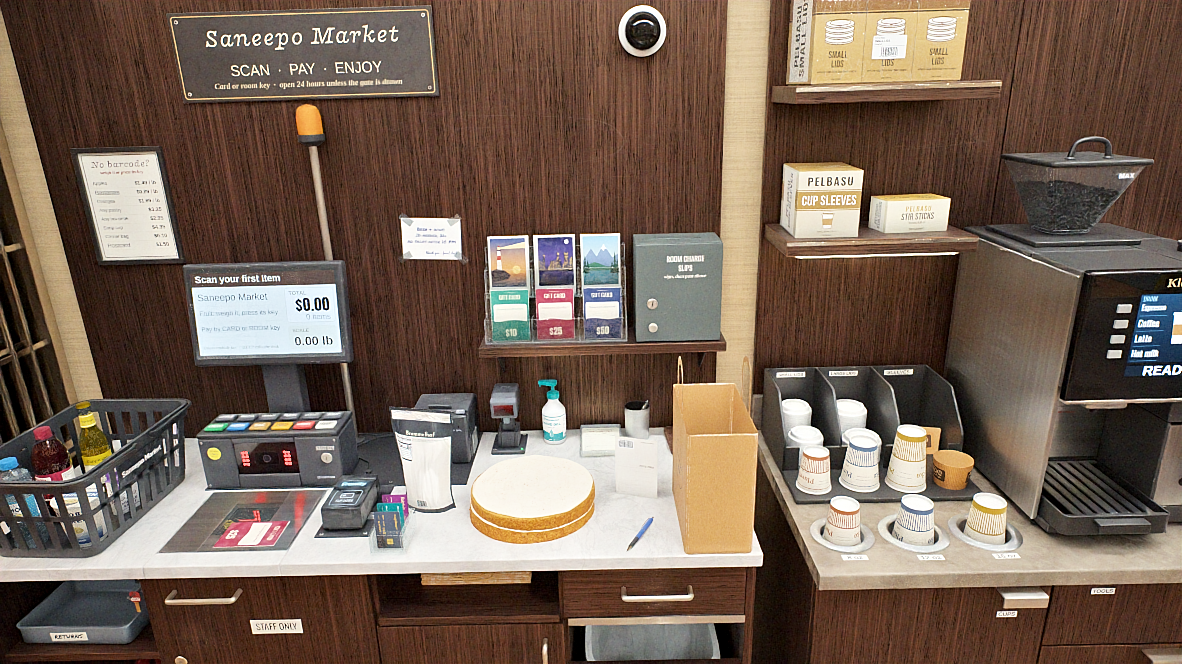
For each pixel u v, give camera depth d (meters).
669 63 1.752
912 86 1.545
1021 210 1.854
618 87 1.770
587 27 1.727
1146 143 1.800
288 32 1.726
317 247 1.900
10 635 1.681
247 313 1.771
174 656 1.625
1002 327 1.645
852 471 1.691
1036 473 1.530
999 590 1.449
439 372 2.011
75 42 1.743
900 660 1.518
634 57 1.748
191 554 1.551
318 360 1.792
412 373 2.013
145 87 1.775
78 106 1.790
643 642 2.093
